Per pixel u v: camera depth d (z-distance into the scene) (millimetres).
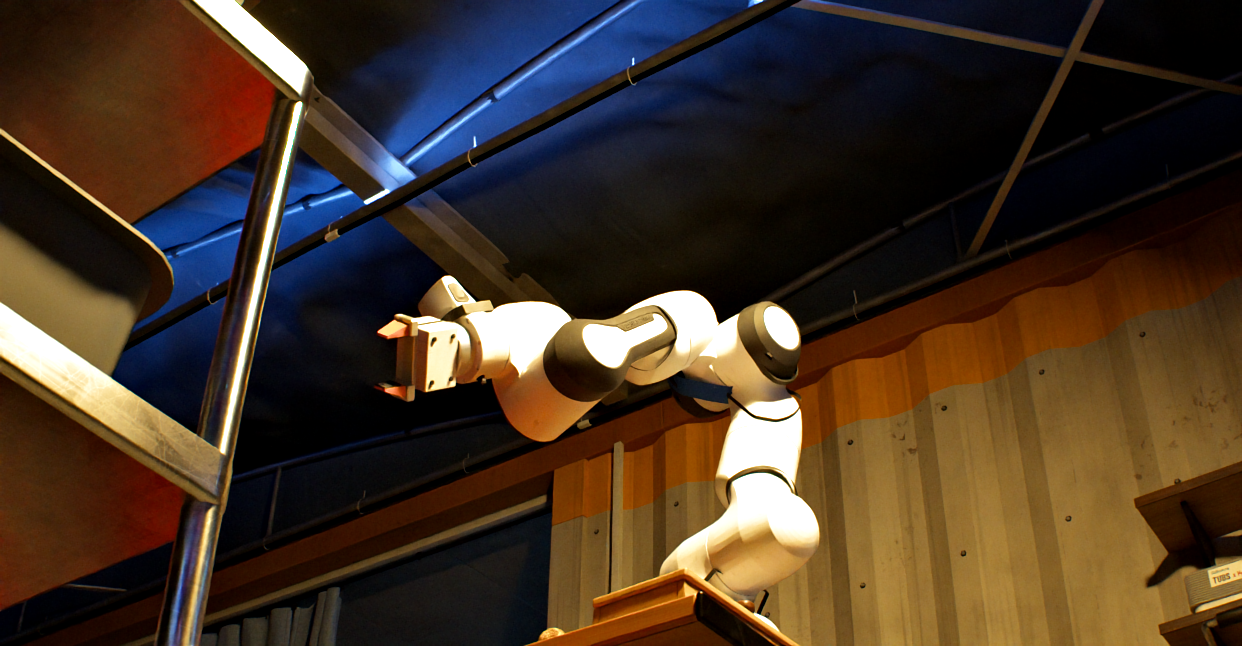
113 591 5510
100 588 5492
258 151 3642
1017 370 3732
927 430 3797
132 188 1094
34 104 1023
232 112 1032
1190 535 3115
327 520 4955
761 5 3154
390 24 3283
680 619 1319
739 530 1878
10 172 823
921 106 3681
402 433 4947
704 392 2132
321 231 3742
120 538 854
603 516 4301
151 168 1077
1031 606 3372
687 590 1409
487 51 3485
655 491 4274
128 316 879
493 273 3947
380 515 4875
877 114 3660
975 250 3889
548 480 4553
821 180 3852
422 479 4755
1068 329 3714
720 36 3194
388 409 4725
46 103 1022
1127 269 3666
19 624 5841
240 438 5023
